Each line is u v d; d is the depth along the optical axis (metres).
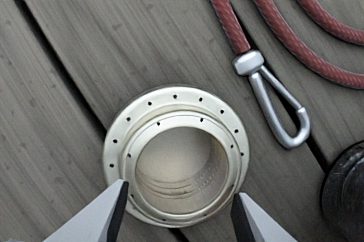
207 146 0.175
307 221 0.176
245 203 0.104
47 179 0.167
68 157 0.169
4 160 0.166
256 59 0.175
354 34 0.182
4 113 0.169
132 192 0.131
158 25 0.181
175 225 0.132
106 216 0.085
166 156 0.173
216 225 0.172
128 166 0.132
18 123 0.169
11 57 0.172
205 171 0.167
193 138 0.175
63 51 0.175
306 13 0.190
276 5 0.189
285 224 0.175
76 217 0.081
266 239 0.078
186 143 0.174
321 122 0.184
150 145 0.173
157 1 0.183
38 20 0.176
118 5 0.181
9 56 0.172
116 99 0.175
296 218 0.176
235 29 0.175
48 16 0.177
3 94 0.170
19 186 0.165
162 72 0.179
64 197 0.167
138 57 0.179
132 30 0.180
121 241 0.166
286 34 0.178
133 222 0.168
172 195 0.156
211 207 0.132
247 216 0.098
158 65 0.179
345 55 0.189
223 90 0.181
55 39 0.176
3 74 0.171
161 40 0.181
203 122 0.137
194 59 0.181
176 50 0.181
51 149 0.169
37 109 0.171
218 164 0.157
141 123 0.139
